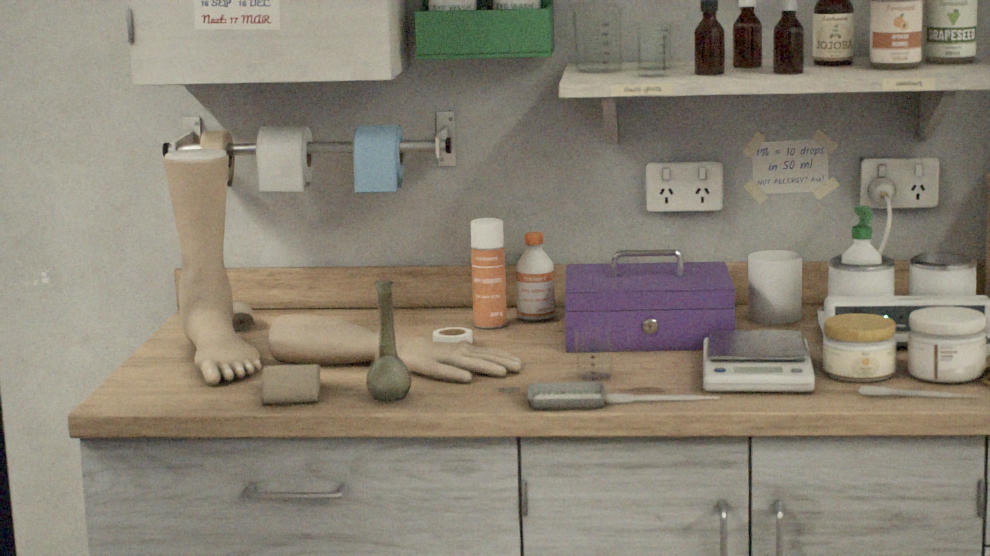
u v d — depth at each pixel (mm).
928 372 2439
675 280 2676
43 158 2963
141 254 2987
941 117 2694
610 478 2404
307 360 2615
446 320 2865
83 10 2901
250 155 2933
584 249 2922
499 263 2782
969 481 2363
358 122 2905
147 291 3001
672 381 2490
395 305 2954
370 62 2674
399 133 2787
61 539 3117
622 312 2636
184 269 2682
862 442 2363
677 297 2626
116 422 2417
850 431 2334
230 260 2976
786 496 2389
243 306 2844
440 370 2519
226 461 2444
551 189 2904
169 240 2977
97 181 2964
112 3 2894
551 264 2835
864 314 2522
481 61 2866
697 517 2406
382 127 2784
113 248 2988
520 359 2625
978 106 2816
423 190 2922
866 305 2595
